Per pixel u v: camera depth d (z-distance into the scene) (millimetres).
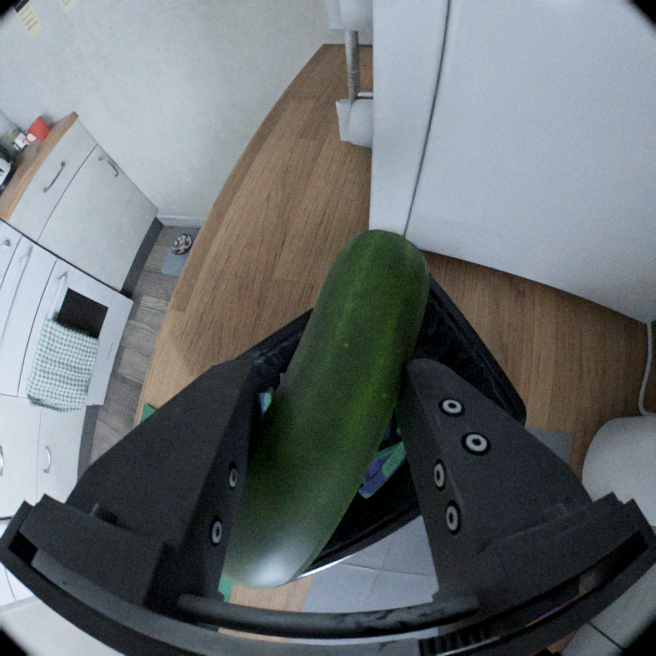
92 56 376
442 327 194
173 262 1371
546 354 211
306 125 320
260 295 256
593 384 195
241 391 83
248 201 289
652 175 65
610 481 131
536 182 122
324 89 346
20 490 577
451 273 242
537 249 176
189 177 1003
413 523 187
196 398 79
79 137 681
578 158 91
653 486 80
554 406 197
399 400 102
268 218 279
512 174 125
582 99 61
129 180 1044
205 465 56
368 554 183
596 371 198
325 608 168
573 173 102
